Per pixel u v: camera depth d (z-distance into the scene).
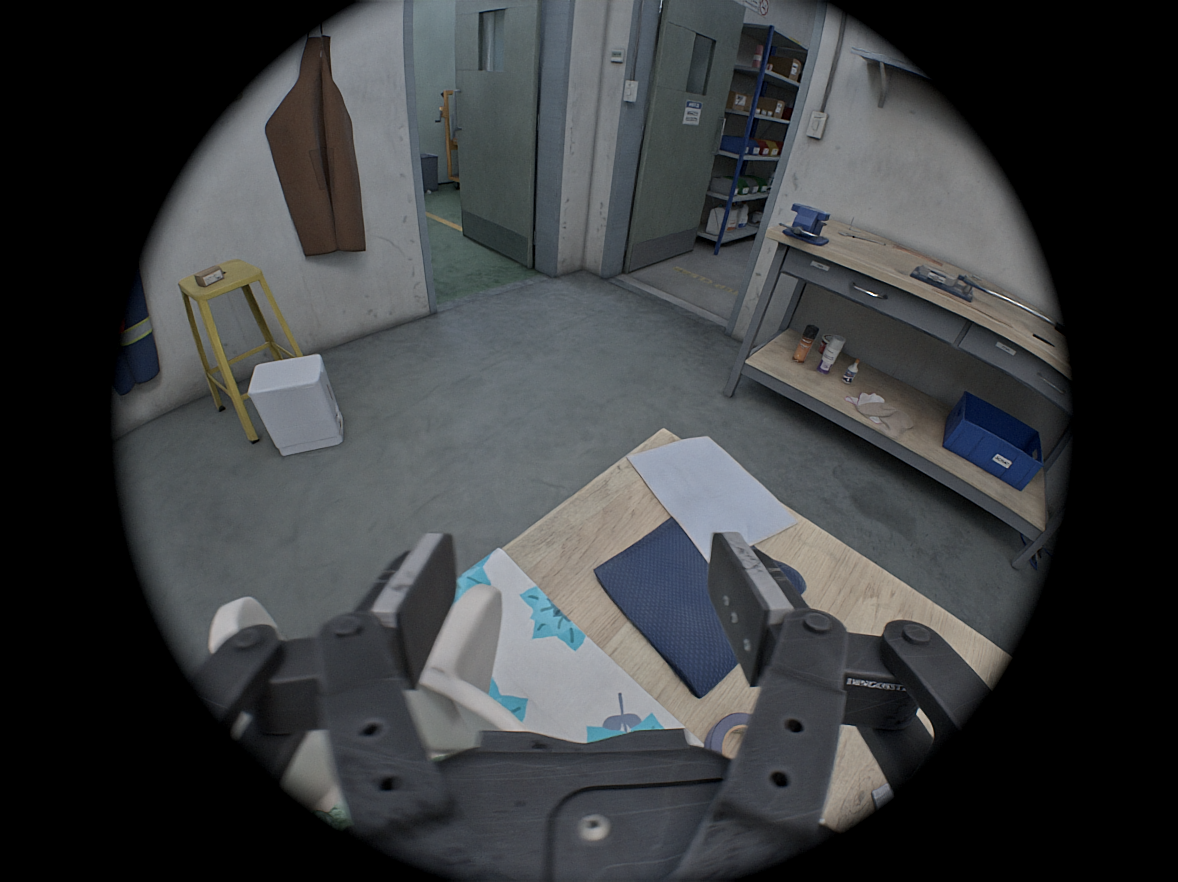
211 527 1.323
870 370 2.158
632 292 3.179
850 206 1.974
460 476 1.644
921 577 1.474
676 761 0.053
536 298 2.930
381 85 1.719
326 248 1.852
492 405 1.994
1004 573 1.499
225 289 1.354
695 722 0.337
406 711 0.053
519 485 1.640
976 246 1.657
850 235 1.799
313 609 1.179
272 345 1.861
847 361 2.202
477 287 2.975
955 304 1.324
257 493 1.462
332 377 2.033
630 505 0.512
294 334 2.042
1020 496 1.514
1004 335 1.244
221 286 1.341
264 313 1.878
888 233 1.908
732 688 0.361
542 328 2.612
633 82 2.403
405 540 1.403
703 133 3.227
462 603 0.182
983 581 1.468
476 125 3.023
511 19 2.350
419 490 1.570
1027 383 1.277
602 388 2.191
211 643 0.151
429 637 0.098
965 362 1.896
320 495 1.496
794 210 1.554
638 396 2.170
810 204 2.103
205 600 1.128
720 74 2.982
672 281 3.439
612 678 0.360
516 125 2.737
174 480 1.441
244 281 1.405
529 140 2.715
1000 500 1.494
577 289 3.118
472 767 0.051
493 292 2.936
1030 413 1.745
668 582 0.434
